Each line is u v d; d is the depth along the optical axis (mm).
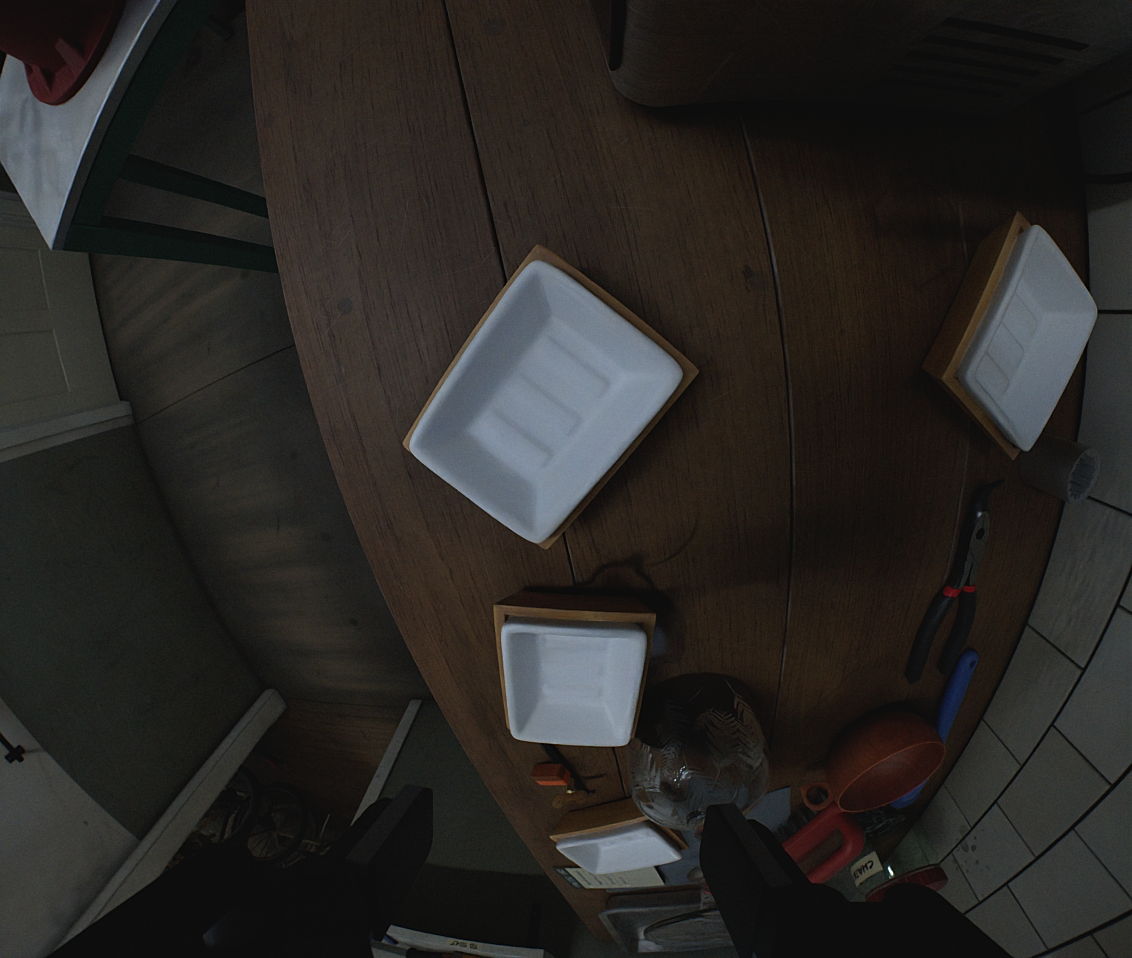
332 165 187
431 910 749
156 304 1098
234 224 990
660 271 198
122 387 1234
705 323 205
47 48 124
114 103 182
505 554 263
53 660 779
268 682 1735
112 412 1166
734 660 279
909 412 206
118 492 1181
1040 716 212
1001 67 80
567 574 264
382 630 1479
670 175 179
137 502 1270
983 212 154
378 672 1572
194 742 1247
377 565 277
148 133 852
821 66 111
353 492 259
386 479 253
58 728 719
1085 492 162
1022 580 235
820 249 182
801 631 266
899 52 91
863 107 147
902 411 206
